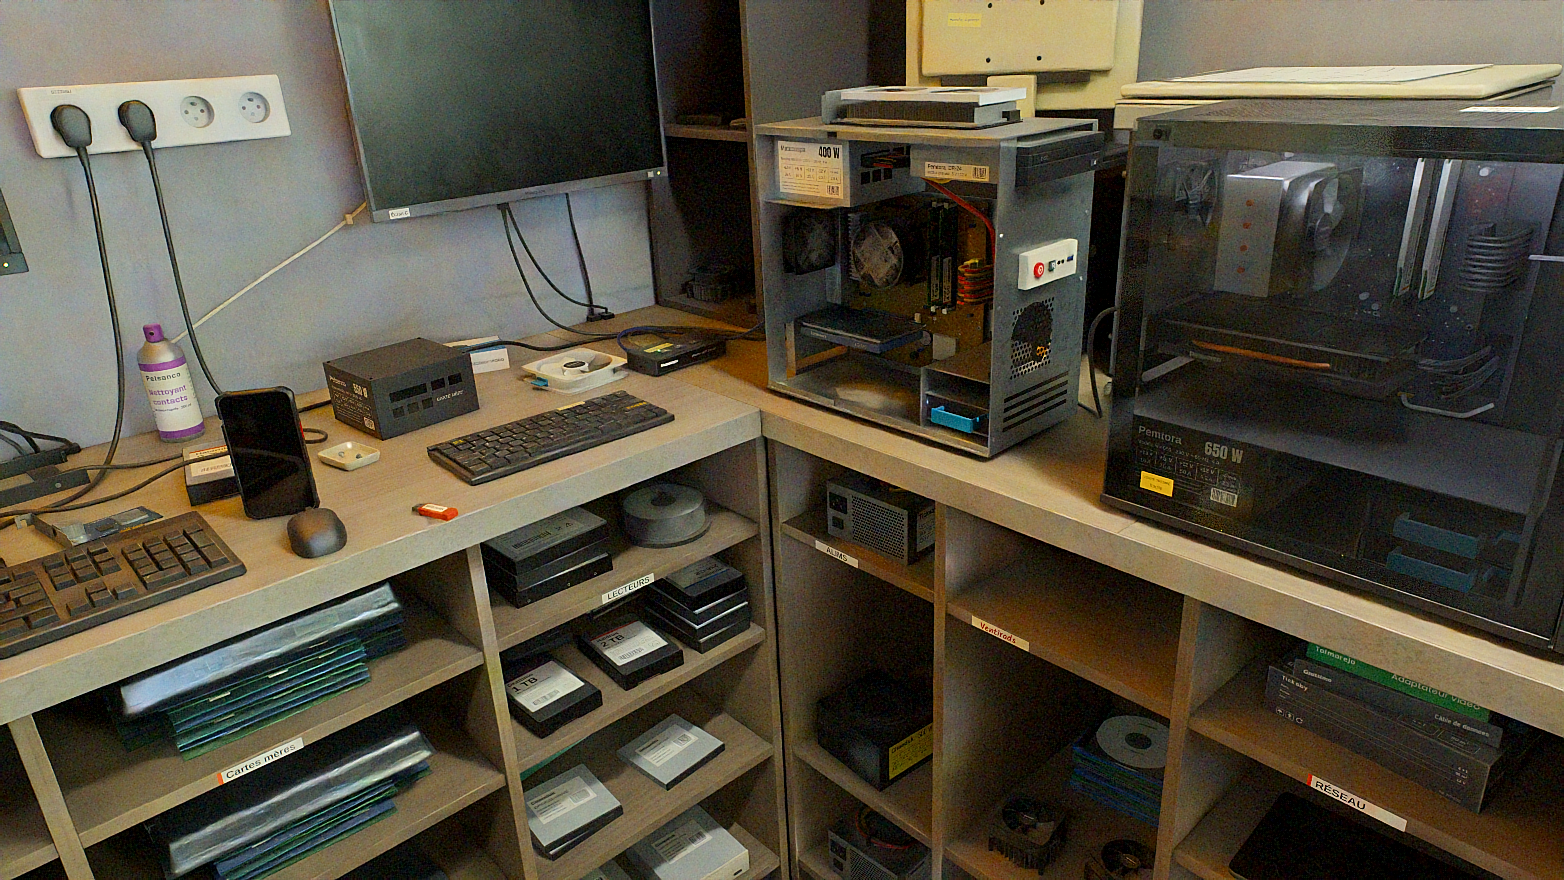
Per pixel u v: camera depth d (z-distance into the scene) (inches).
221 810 46.09
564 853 59.31
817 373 59.75
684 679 60.16
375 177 58.59
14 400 53.34
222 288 58.36
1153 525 41.50
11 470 52.30
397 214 59.87
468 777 52.93
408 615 53.62
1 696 35.53
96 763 43.95
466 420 56.81
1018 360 49.46
